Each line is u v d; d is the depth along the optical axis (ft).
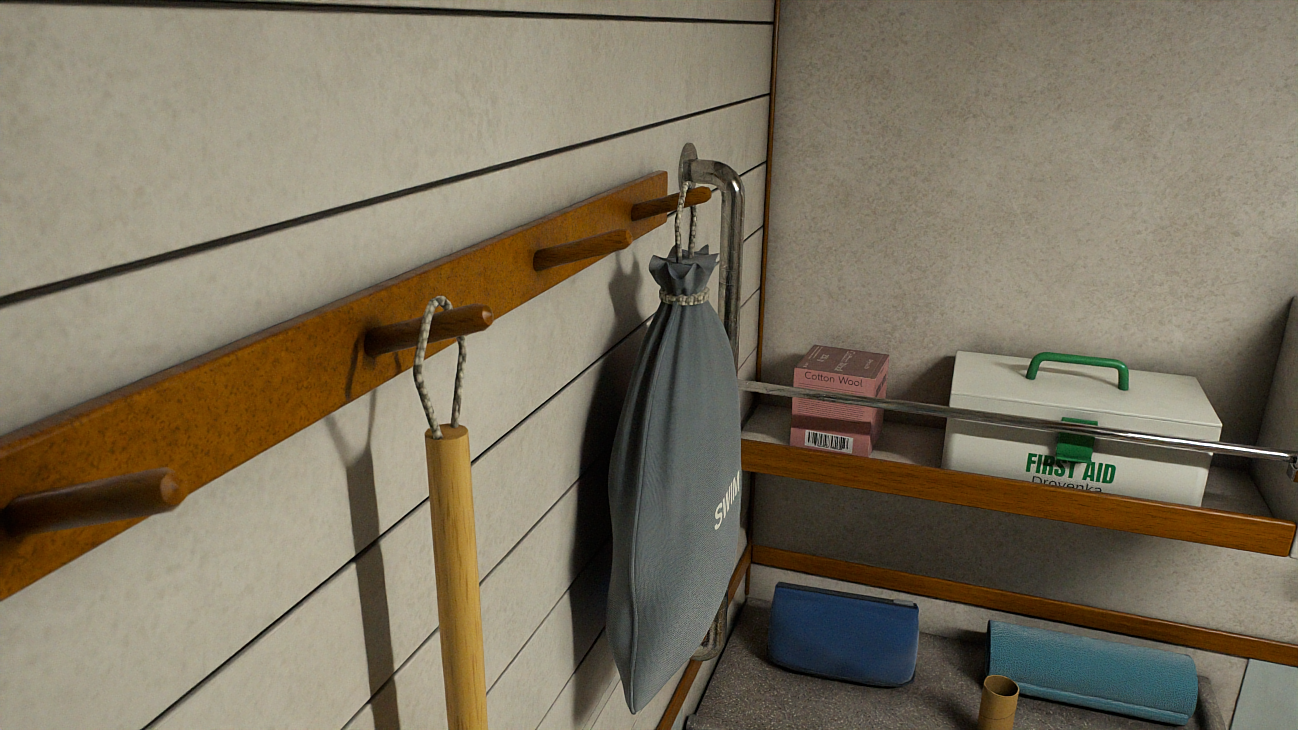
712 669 4.653
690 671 4.104
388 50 1.574
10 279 1.002
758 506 5.033
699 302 2.621
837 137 4.279
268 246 1.363
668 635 2.637
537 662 2.512
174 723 1.303
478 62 1.852
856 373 4.121
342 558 1.626
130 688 1.222
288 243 1.402
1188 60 3.722
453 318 1.454
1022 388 3.869
